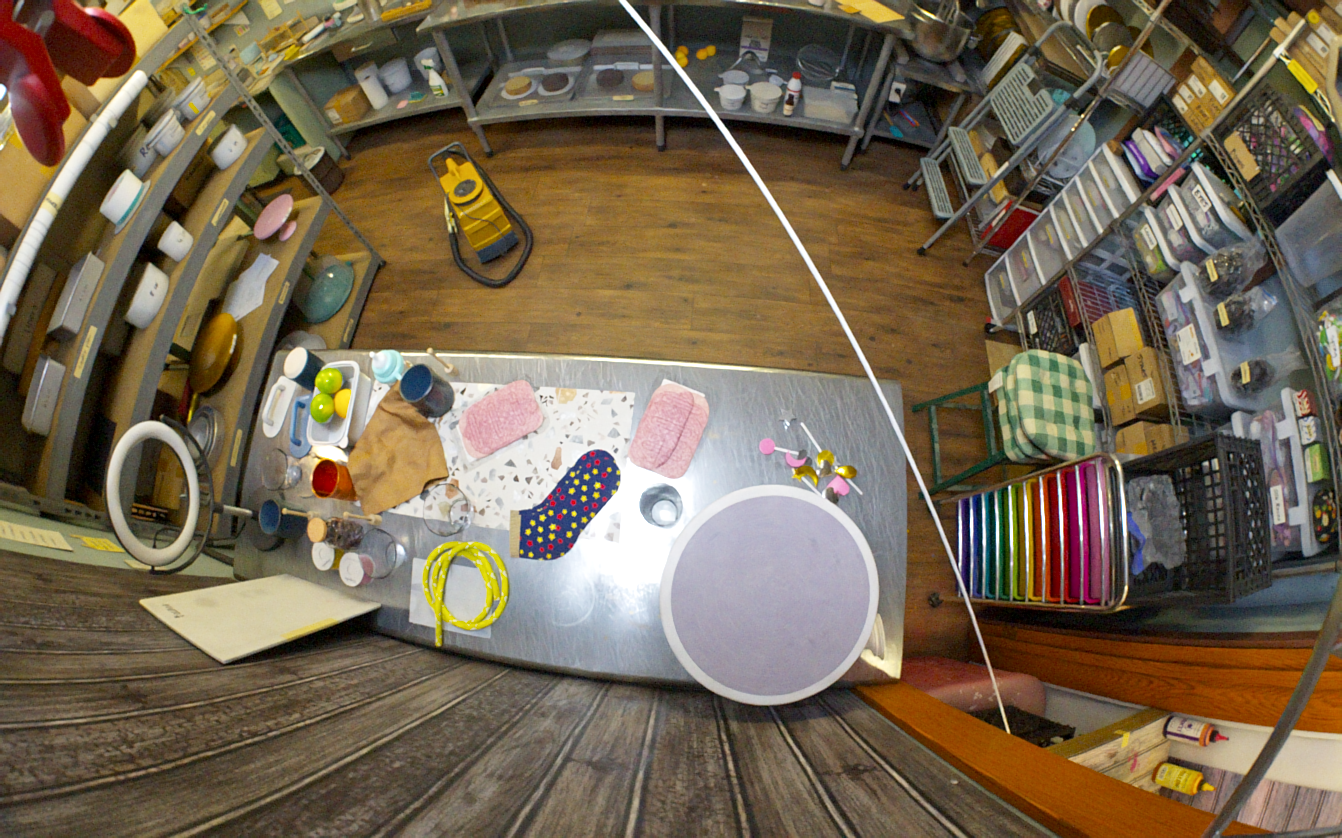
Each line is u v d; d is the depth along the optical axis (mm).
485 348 1841
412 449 809
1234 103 414
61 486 394
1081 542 865
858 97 2132
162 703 187
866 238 2041
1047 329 1522
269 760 217
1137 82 784
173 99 592
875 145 2247
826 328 1896
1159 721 555
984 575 1278
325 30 1392
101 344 633
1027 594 1046
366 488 766
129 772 88
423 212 2057
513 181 2105
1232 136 467
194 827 96
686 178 2112
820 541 632
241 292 1285
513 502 795
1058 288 1432
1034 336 1615
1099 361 1276
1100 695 816
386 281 1937
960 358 1882
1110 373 1147
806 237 2026
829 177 2148
